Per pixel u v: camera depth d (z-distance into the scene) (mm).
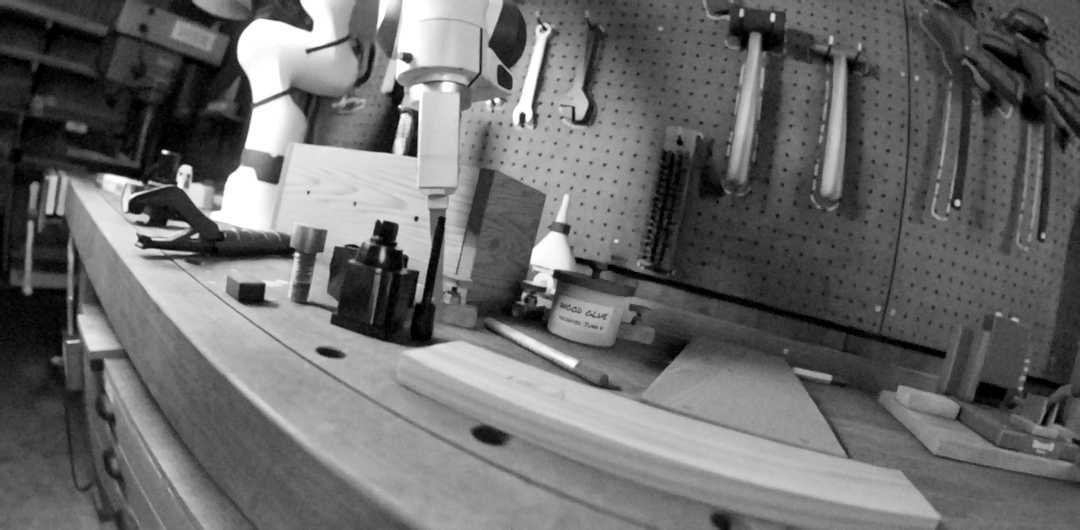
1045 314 392
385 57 997
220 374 180
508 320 502
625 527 145
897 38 533
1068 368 350
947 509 157
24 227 1532
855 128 575
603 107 759
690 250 686
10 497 431
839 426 319
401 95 918
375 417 189
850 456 246
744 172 610
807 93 611
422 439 181
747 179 614
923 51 511
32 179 1536
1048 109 356
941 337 497
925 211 520
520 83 832
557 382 252
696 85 691
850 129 579
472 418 217
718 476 168
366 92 1014
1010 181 438
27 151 1453
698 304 699
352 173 545
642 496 171
